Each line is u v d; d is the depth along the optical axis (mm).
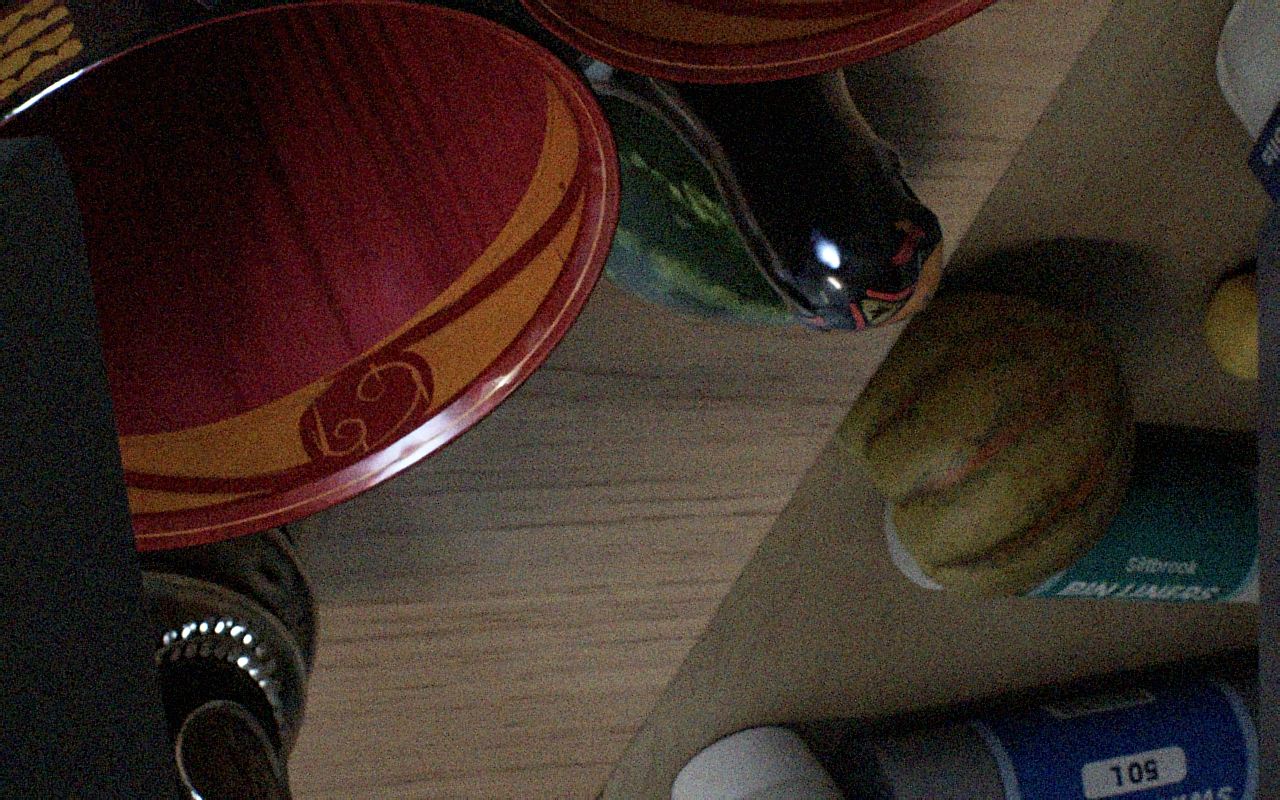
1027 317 989
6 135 342
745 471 497
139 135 345
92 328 104
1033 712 1232
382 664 500
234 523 317
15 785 87
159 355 327
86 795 97
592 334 457
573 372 462
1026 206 1006
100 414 104
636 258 399
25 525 91
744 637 1137
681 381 473
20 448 92
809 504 1088
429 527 477
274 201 337
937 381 973
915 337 987
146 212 339
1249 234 1064
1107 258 1044
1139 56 970
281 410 324
